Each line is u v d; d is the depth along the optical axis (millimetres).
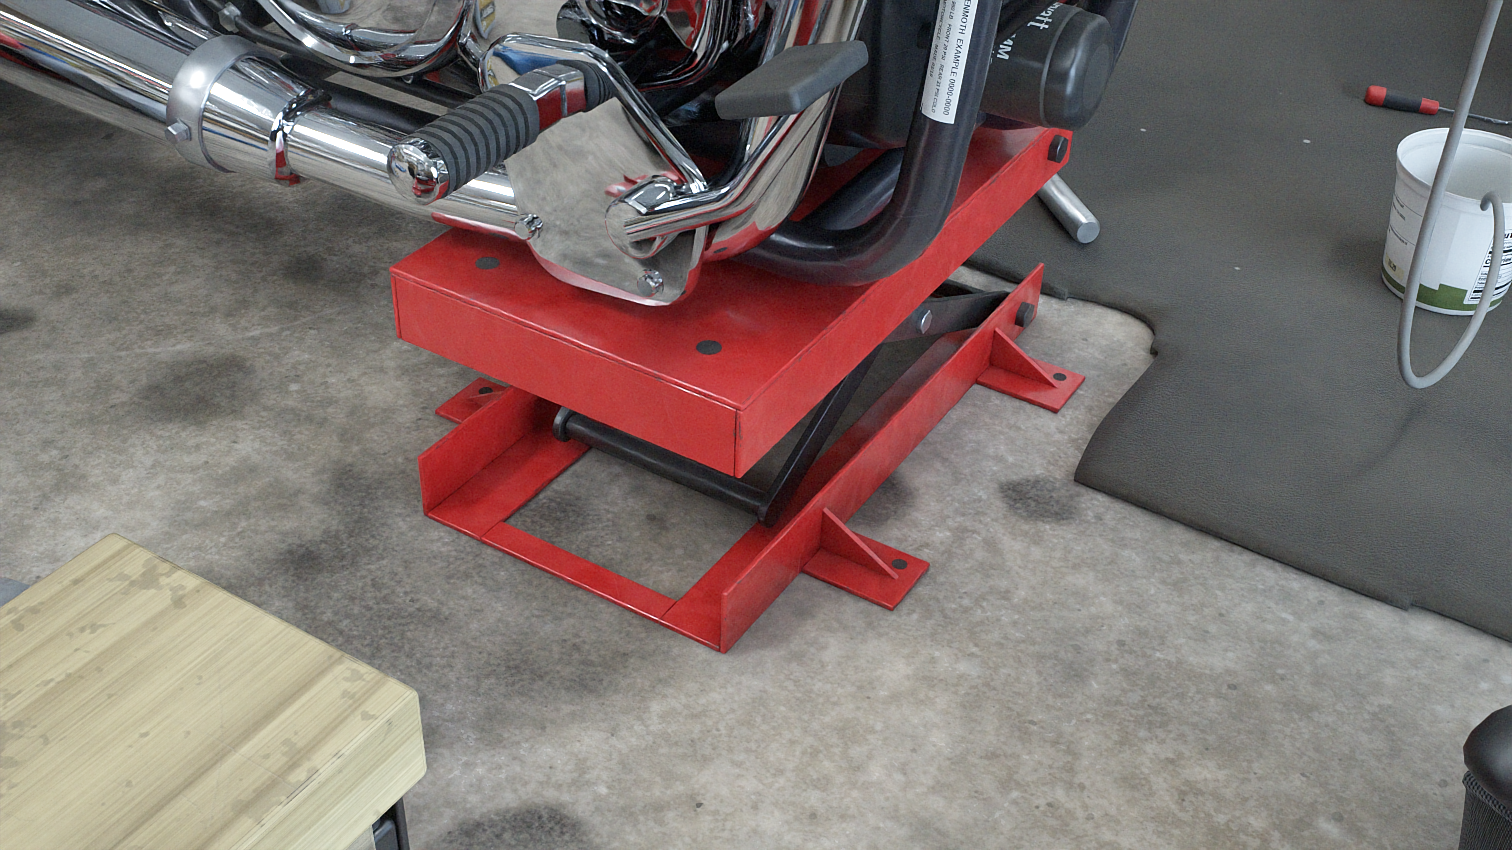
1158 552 1083
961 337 1261
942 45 833
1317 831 907
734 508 1102
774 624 1018
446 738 937
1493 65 1671
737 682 979
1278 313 1295
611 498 1106
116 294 1273
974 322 1212
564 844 883
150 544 1054
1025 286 1245
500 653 991
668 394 911
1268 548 1077
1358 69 1652
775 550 1007
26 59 1034
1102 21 956
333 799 508
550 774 920
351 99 1091
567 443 1143
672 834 890
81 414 1156
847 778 925
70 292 1273
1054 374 1227
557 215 921
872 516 1101
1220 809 917
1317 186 1463
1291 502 1114
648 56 885
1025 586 1053
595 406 946
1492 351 1270
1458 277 1281
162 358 1211
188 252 1323
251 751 506
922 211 890
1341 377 1233
